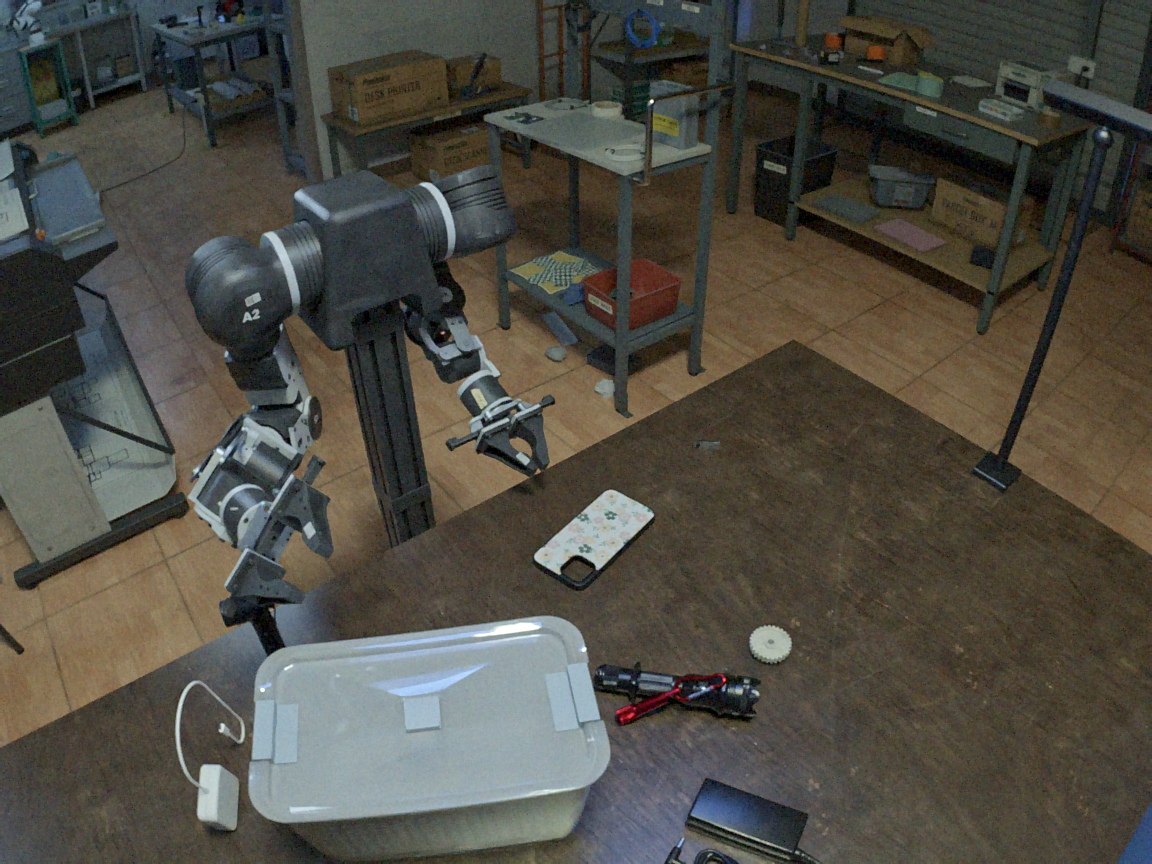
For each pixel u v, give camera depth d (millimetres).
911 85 2873
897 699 816
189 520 2170
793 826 676
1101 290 3349
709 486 1097
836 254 3513
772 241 3603
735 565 982
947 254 3106
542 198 3991
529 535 1025
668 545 1010
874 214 3367
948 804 708
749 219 3798
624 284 2289
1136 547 976
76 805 681
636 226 3712
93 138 5558
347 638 889
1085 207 834
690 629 905
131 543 2087
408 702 665
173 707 796
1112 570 946
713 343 2903
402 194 841
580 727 647
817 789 736
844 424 1205
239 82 5271
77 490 1905
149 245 3721
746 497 1079
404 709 659
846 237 3665
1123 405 2615
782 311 3093
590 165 4380
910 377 2741
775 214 3729
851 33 3273
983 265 3030
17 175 2005
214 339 792
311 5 3494
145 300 3244
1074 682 811
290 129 5181
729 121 5116
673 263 3408
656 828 709
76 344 1724
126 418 2423
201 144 5071
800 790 736
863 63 3158
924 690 823
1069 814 679
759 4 5390
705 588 953
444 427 2518
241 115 5607
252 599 689
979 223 3150
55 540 1916
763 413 1227
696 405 1243
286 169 4498
